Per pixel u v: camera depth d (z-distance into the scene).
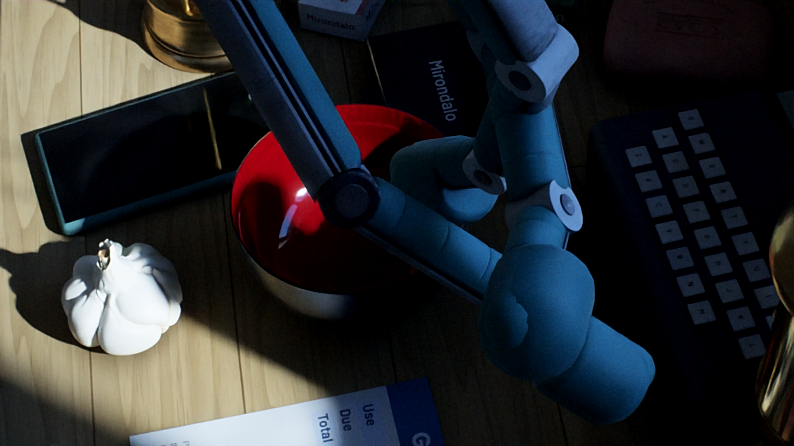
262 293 0.877
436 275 0.414
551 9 0.964
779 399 0.649
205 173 0.914
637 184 0.836
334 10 0.964
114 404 0.842
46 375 0.854
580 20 0.980
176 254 0.895
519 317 0.360
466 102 0.924
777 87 0.869
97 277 0.838
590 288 0.375
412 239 0.409
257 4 0.384
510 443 0.818
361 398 0.836
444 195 0.450
